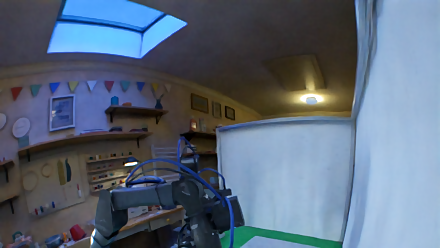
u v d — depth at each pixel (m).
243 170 1.123
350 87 1.845
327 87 2.048
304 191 0.977
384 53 0.099
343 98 2.342
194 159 0.606
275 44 1.138
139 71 1.332
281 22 0.753
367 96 0.299
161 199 0.368
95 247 0.422
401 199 0.156
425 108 0.064
